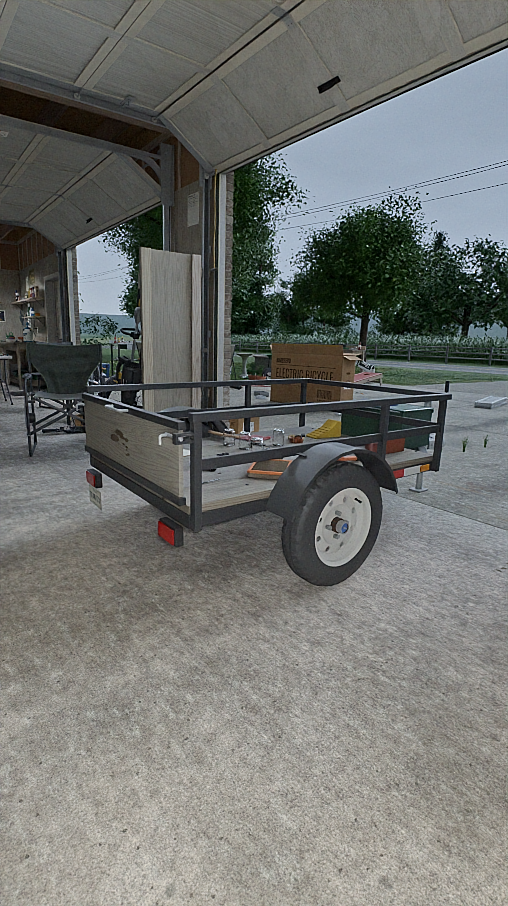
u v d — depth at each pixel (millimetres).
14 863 870
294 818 978
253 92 3049
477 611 1784
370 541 2017
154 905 811
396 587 1954
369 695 1340
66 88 3283
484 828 959
